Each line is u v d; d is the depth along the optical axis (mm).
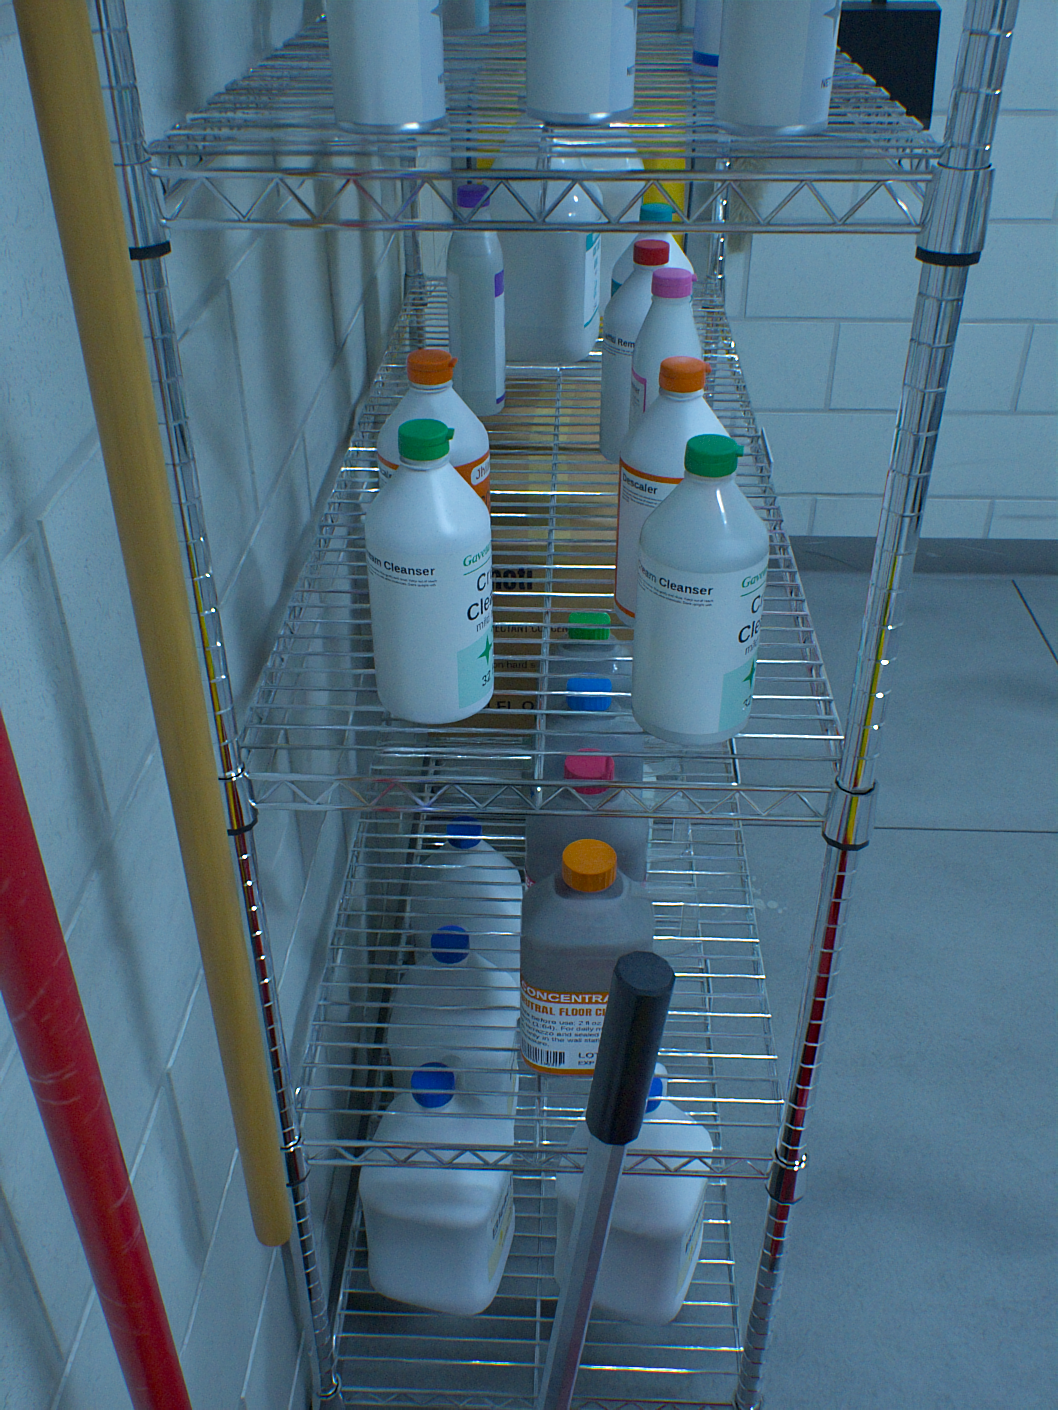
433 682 931
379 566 894
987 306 2756
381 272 1733
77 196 488
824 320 2789
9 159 601
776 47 706
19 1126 634
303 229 704
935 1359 1536
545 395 1857
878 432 2921
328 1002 1268
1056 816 2366
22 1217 639
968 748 2540
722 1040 1936
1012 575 3102
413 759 2196
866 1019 1969
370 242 1636
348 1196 1605
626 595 1052
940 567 3099
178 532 798
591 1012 1130
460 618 908
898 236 2684
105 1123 508
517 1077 1653
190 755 634
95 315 513
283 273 1160
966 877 2231
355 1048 1648
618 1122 701
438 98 745
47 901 446
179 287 859
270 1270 1197
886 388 2864
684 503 854
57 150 480
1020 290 2735
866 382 2858
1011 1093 1855
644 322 1124
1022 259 2700
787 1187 1121
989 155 663
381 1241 1384
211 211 930
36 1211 656
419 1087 1316
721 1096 1851
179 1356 919
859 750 867
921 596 3035
